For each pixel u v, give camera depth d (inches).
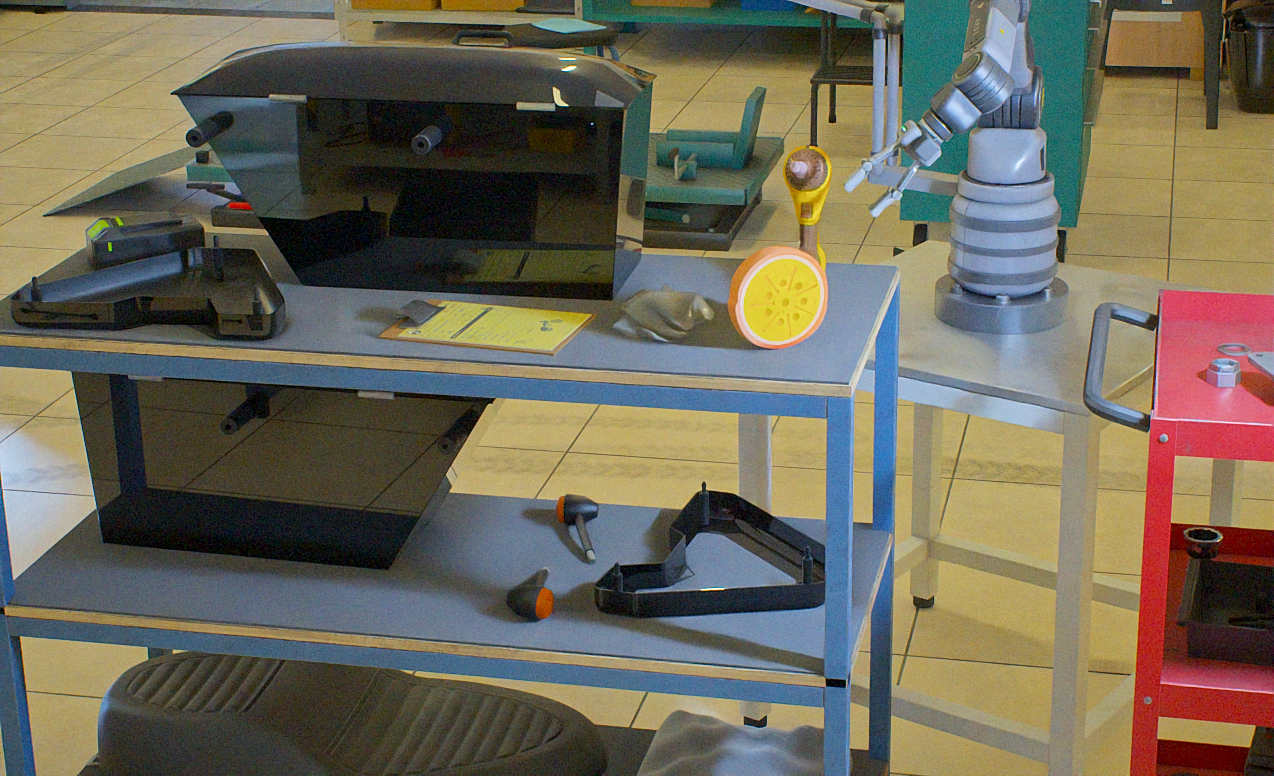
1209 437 104.90
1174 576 124.29
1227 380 113.12
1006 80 113.58
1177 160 279.51
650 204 265.67
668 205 265.12
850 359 112.25
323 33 362.62
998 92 113.37
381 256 123.47
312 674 134.23
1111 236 249.94
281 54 123.09
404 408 123.43
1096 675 153.93
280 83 121.70
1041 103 135.61
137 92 325.20
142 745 130.47
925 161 114.13
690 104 312.57
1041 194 136.51
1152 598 107.99
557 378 112.37
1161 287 145.60
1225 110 302.97
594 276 121.32
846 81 282.44
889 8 142.06
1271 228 251.53
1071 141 232.08
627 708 150.71
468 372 113.34
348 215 123.07
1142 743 110.57
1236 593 121.45
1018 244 136.58
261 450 126.60
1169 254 243.52
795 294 113.19
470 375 113.38
